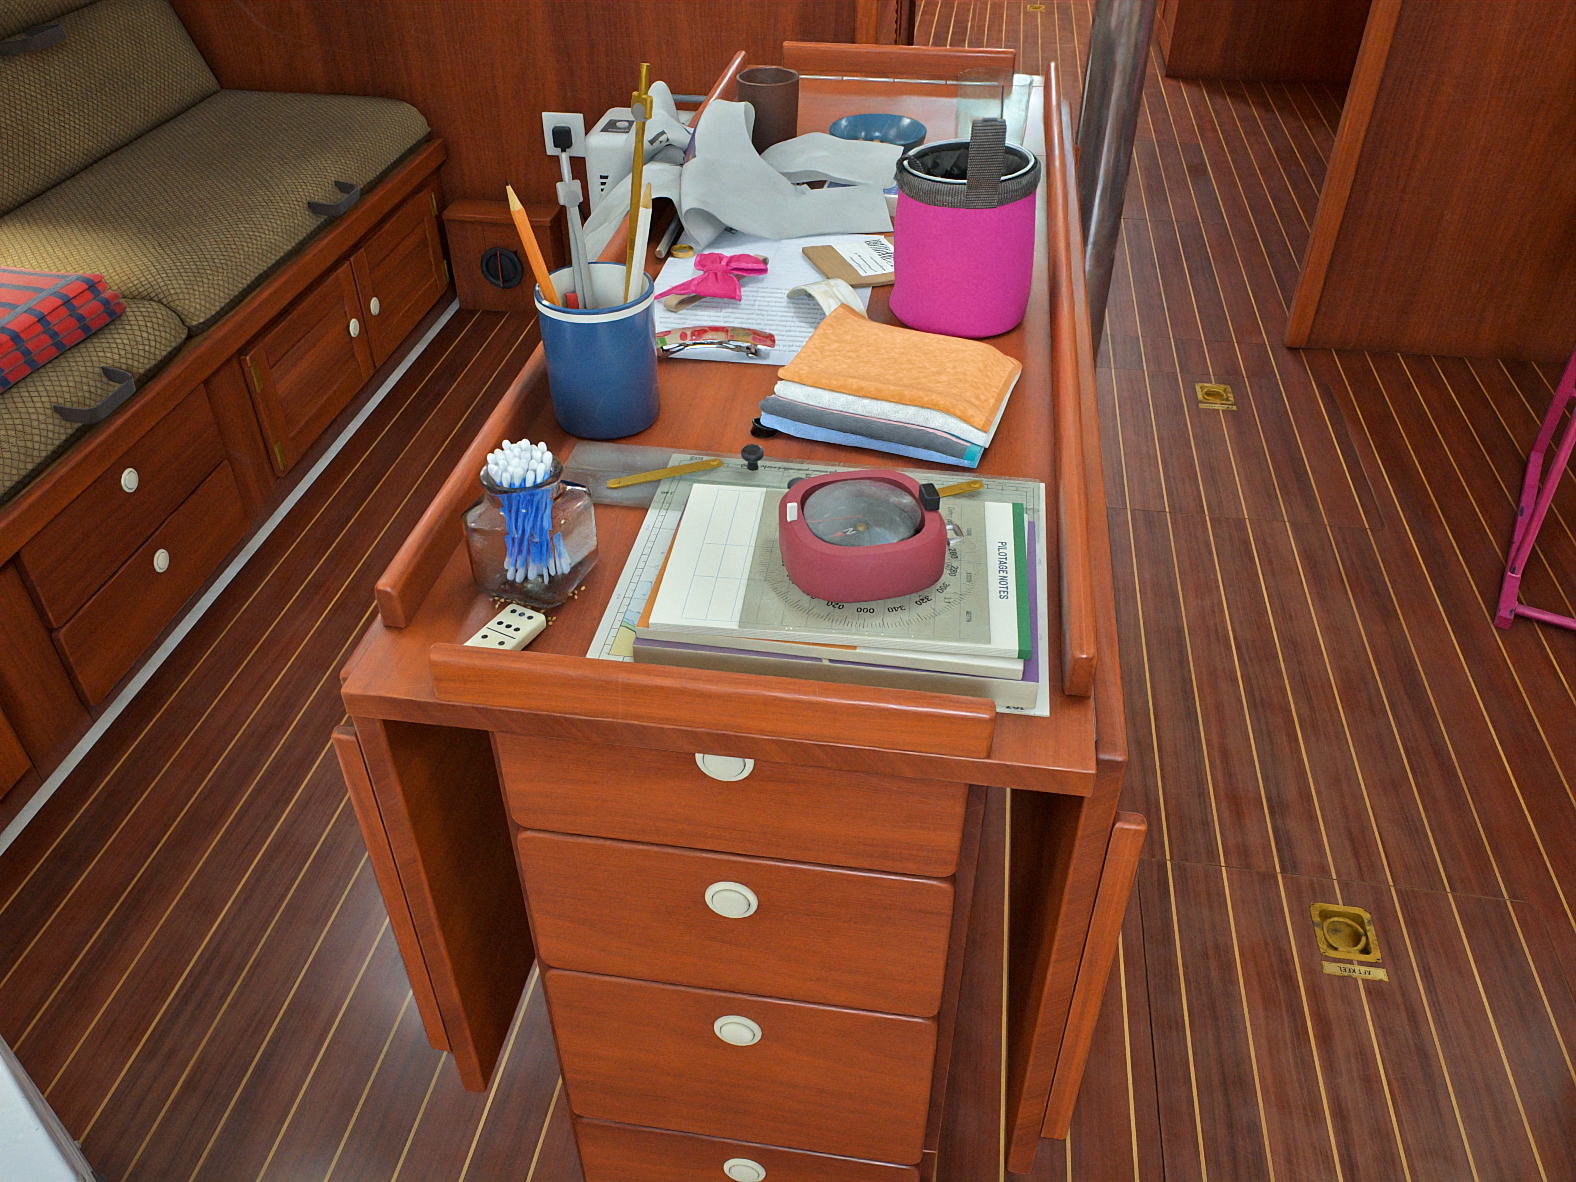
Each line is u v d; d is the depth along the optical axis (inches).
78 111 84.76
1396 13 83.75
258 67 98.69
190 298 71.67
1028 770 23.27
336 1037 51.08
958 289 35.93
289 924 55.53
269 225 79.40
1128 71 60.87
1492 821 60.04
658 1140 37.43
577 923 31.32
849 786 26.74
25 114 80.76
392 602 25.90
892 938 29.72
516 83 96.27
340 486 83.79
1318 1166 46.68
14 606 59.23
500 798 35.26
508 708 24.47
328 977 53.35
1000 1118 48.20
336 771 62.94
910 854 27.78
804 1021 32.41
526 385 32.56
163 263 72.81
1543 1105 48.58
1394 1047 50.56
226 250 75.65
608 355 30.82
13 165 79.10
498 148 99.69
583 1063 35.39
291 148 88.71
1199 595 74.06
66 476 60.67
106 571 64.49
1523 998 52.34
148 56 91.96
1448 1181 46.23
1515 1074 49.62
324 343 84.69
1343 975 53.22
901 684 24.37
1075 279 42.02
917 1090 33.58
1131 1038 50.91
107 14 89.69
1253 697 67.02
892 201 44.31
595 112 96.70
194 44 97.64
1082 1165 46.73
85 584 63.00
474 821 33.36
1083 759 23.29
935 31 176.62
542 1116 48.34
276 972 53.56
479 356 98.63
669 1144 37.47
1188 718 65.75
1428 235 92.69
